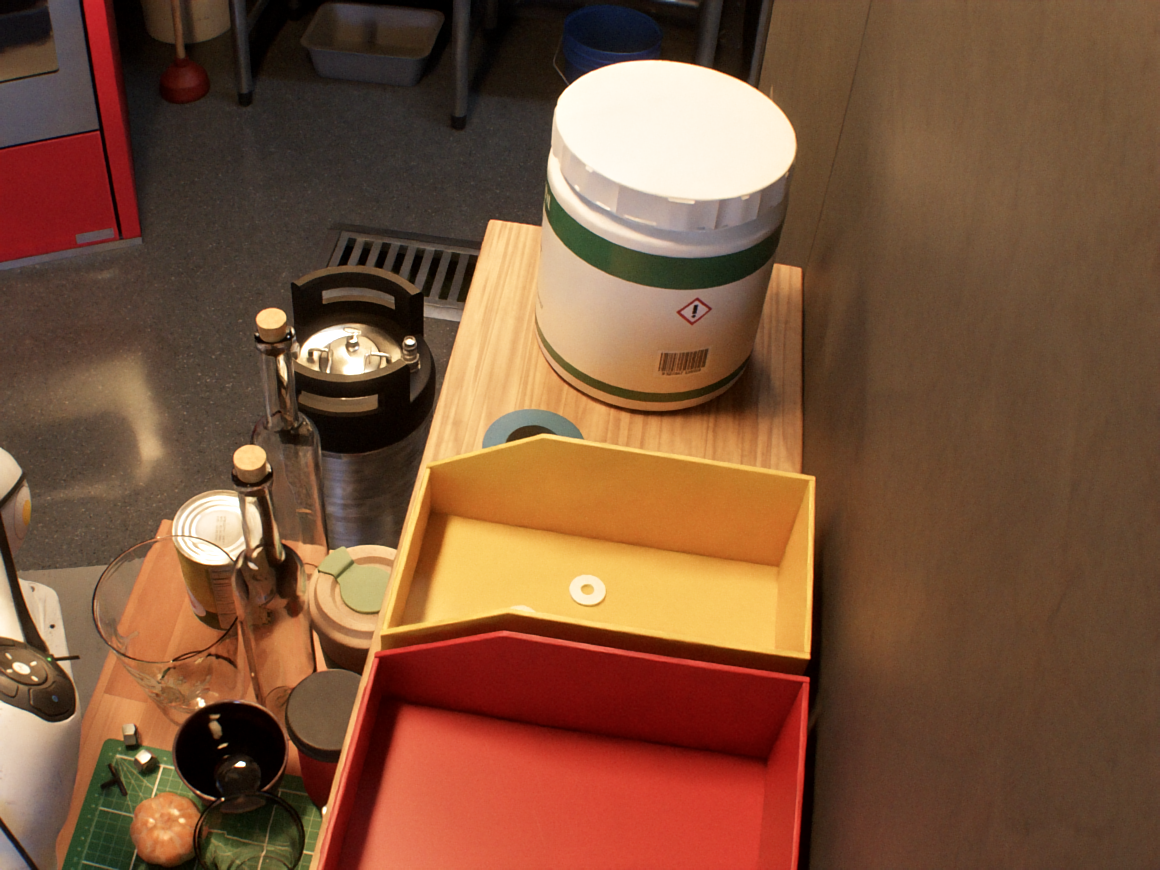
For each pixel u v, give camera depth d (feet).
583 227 2.155
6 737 2.087
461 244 9.240
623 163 2.080
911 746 1.260
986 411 1.204
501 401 2.413
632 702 1.853
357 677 3.015
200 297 8.829
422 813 1.839
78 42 7.785
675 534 2.144
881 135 1.960
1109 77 0.924
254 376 8.336
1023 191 1.156
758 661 1.789
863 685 1.539
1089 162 0.966
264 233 9.304
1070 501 0.927
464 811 1.843
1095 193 0.946
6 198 8.502
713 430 2.381
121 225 8.974
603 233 2.131
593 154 2.093
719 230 2.101
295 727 2.918
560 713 1.912
